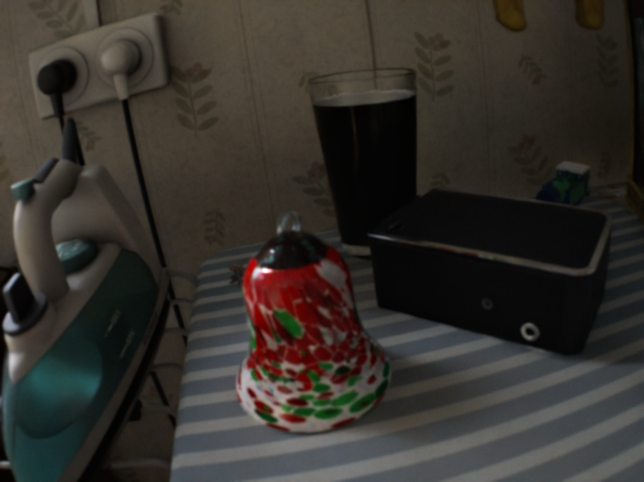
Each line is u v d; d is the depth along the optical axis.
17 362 0.216
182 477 0.216
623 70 0.532
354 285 0.372
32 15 0.412
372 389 0.250
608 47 0.516
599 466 0.180
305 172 0.536
